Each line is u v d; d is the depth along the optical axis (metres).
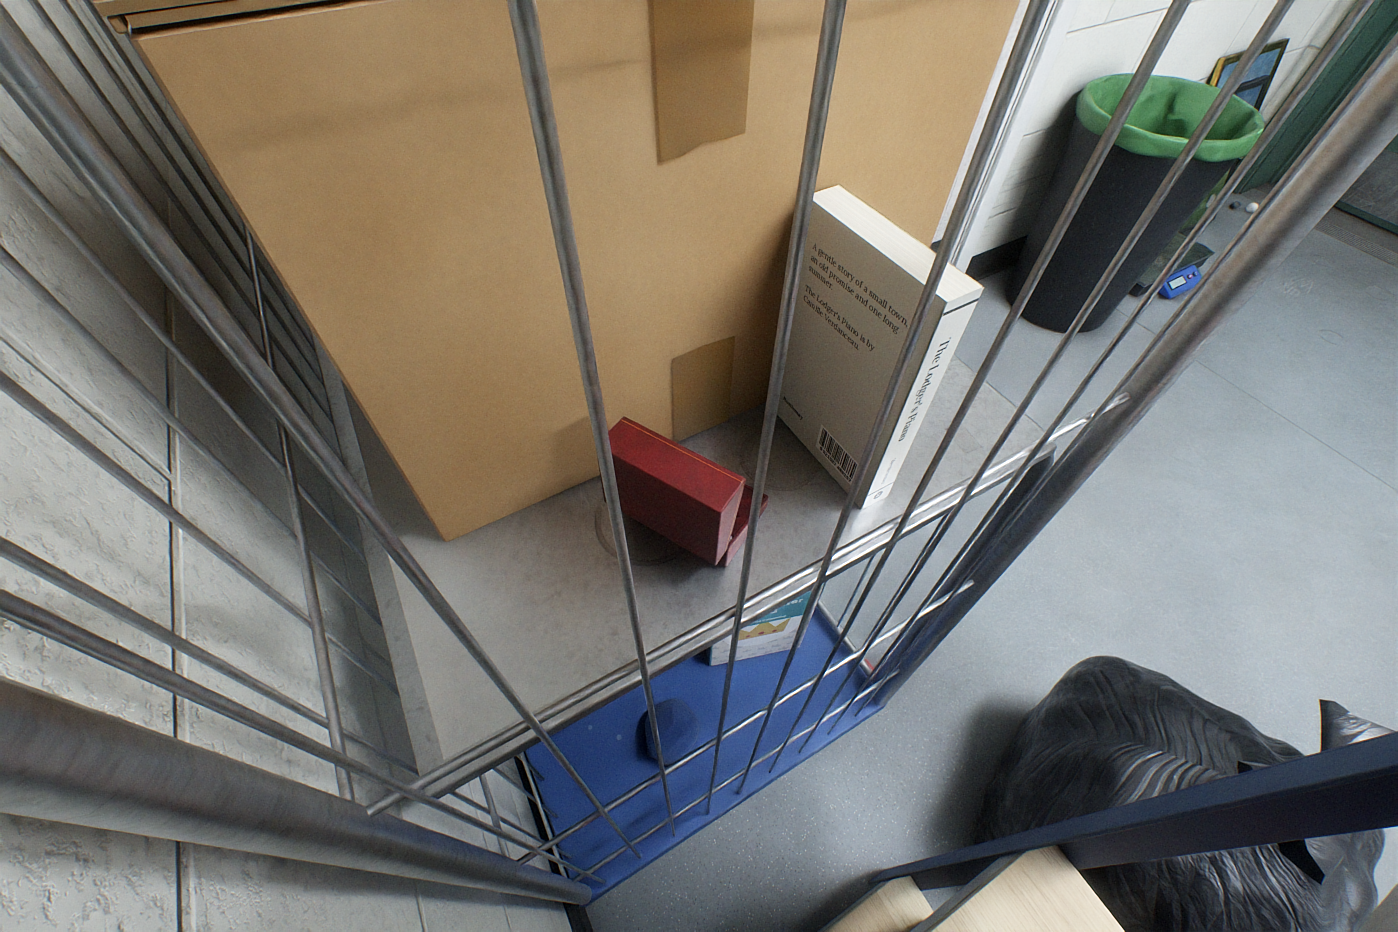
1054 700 0.908
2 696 0.117
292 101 0.202
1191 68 1.698
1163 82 1.499
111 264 0.343
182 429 0.257
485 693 0.342
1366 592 1.248
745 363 0.429
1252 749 0.690
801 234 0.135
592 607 0.374
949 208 1.593
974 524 1.345
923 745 1.063
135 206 0.074
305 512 0.487
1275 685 1.130
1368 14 1.798
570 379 0.353
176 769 0.154
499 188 0.256
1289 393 1.602
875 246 0.307
